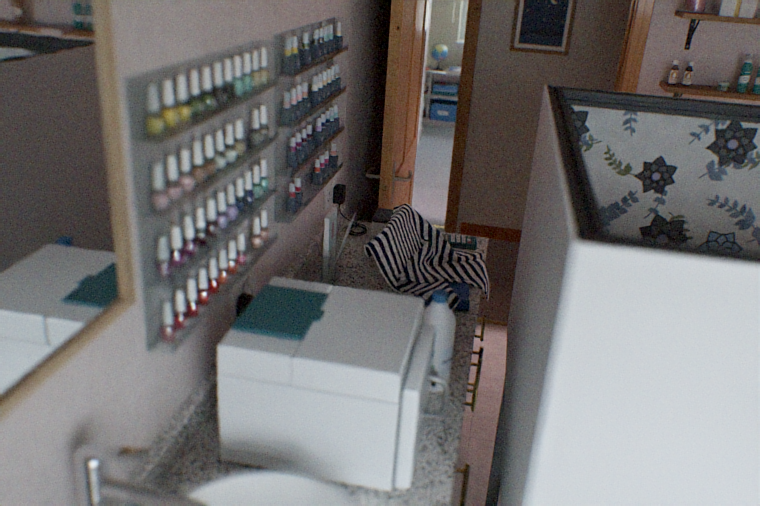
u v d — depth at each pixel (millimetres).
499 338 3591
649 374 875
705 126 1836
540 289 1177
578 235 855
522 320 1515
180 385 1376
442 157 6703
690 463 913
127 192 1081
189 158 1205
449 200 4805
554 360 898
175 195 1171
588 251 828
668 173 1900
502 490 1440
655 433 905
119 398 1143
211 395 1461
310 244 2176
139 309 1169
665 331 849
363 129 2812
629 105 1813
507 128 4561
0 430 861
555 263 993
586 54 4298
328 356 1211
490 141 4614
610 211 1968
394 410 1200
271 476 1128
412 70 2817
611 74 4315
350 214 2783
